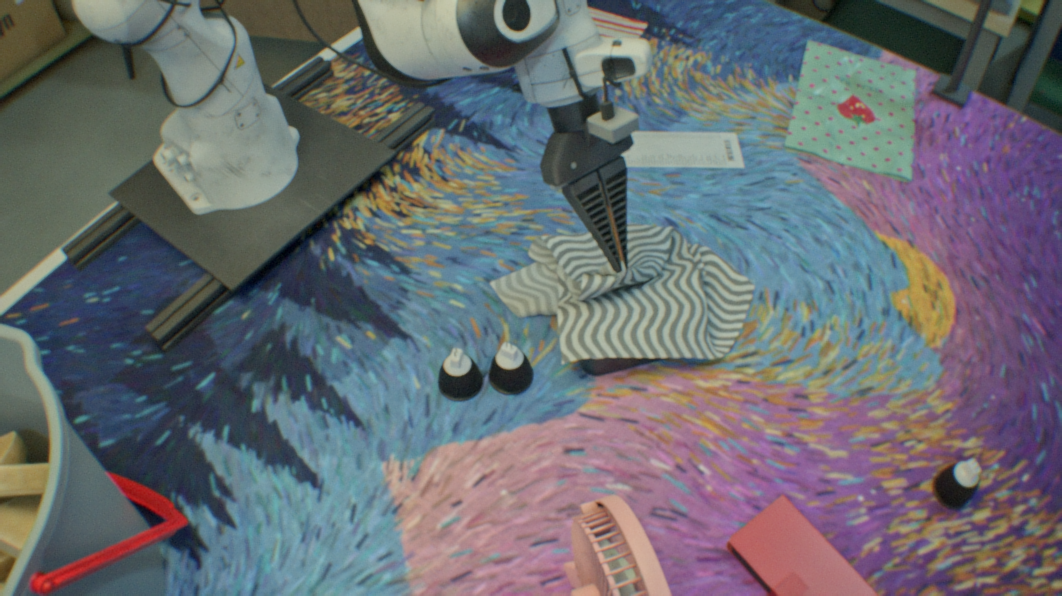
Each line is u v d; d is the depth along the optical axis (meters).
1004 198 1.061
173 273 1.001
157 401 0.881
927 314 0.936
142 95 2.618
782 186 1.076
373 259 1.007
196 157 0.960
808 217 1.039
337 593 0.745
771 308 0.948
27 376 0.647
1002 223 1.030
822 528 0.773
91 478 0.623
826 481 0.806
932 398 0.862
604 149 0.806
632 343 0.866
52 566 0.537
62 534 0.549
